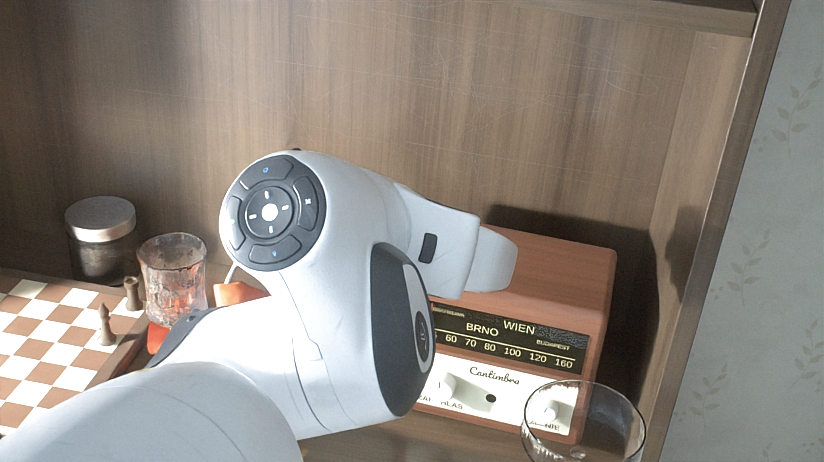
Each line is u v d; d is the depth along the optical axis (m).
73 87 1.121
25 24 1.090
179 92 1.098
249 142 1.115
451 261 0.657
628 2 0.668
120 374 1.008
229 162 1.135
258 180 0.540
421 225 0.657
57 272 1.170
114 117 1.132
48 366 0.994
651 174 1.042
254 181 0.541
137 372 0.364
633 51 0.975
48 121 1.152
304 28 1.029
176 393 0.339
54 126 1.155
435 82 1.033
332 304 0.539
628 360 1.072
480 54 1.007
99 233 1.102
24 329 1.043
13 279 1.123
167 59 1.079
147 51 1.079
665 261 0.909
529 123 1.037
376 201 0.591
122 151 1.155
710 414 1.208
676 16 0.667
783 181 1.029
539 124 1.036
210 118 1.108
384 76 1.041
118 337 1.045
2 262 1.179
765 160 1.021
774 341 1.135
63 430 0.299
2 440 0.304
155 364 0.557
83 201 1.152
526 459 0.955
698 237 0.751
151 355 1.048
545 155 1.054
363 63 1.037
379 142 1.084
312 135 1.095
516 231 0.987
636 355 1.010
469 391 0.953
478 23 0.990
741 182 1.039
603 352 1.120
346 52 1.034
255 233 0.532
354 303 0.546
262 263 0.532
